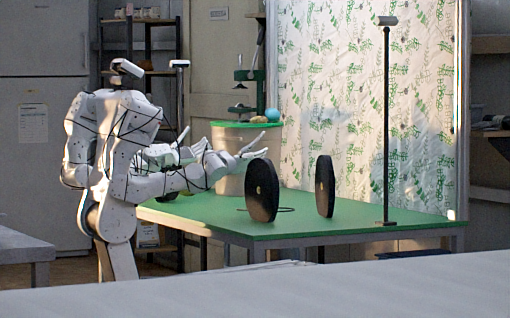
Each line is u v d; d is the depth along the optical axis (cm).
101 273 611.4
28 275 854.8
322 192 524.8
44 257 351.1
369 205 564.9
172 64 619.1
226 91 792.9
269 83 644.7
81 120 539.9
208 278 106.7
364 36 575.7
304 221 511.5
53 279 839.4
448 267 109.2
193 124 835.2
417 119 542.4
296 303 94.2
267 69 646.0
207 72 814.9
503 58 575.1
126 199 509.4
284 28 639.6
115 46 953.2
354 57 584.2
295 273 109.8
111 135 519.5
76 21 915.1
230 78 787.7
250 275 108.8
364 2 574.7
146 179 513.0
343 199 588.3
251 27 758.9
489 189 578.7
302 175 628.1
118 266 525.0
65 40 912.4
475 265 112.0
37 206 910.7
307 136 623.6
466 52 507.5
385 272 108.1
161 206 563.0
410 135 546.8
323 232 484.7
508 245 576.6
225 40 791.7
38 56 904.5
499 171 580.2
